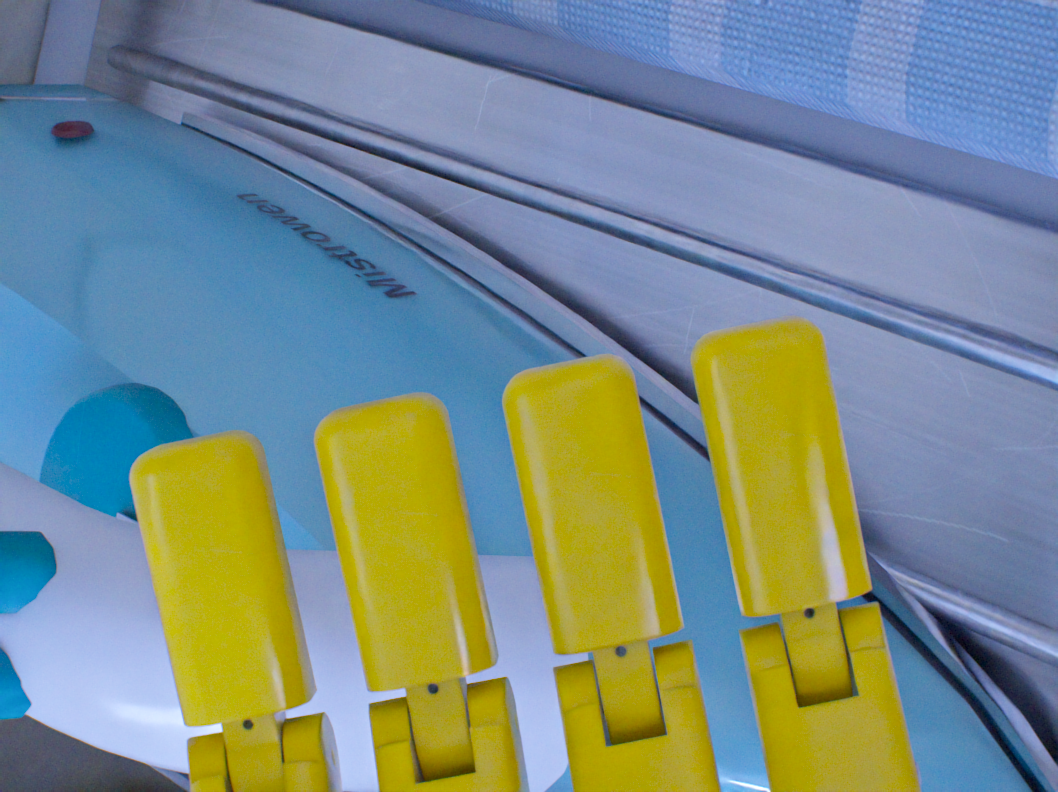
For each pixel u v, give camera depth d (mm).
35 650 334
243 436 253
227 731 254
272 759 253
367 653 251
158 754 337
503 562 367
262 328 423
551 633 252
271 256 442
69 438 422
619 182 453
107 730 336
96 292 438
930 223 404
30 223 457
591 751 247
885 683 246
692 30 413
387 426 248
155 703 331
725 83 418
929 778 361
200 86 533
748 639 252
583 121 460
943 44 377
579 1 432
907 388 406
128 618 331
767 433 247
